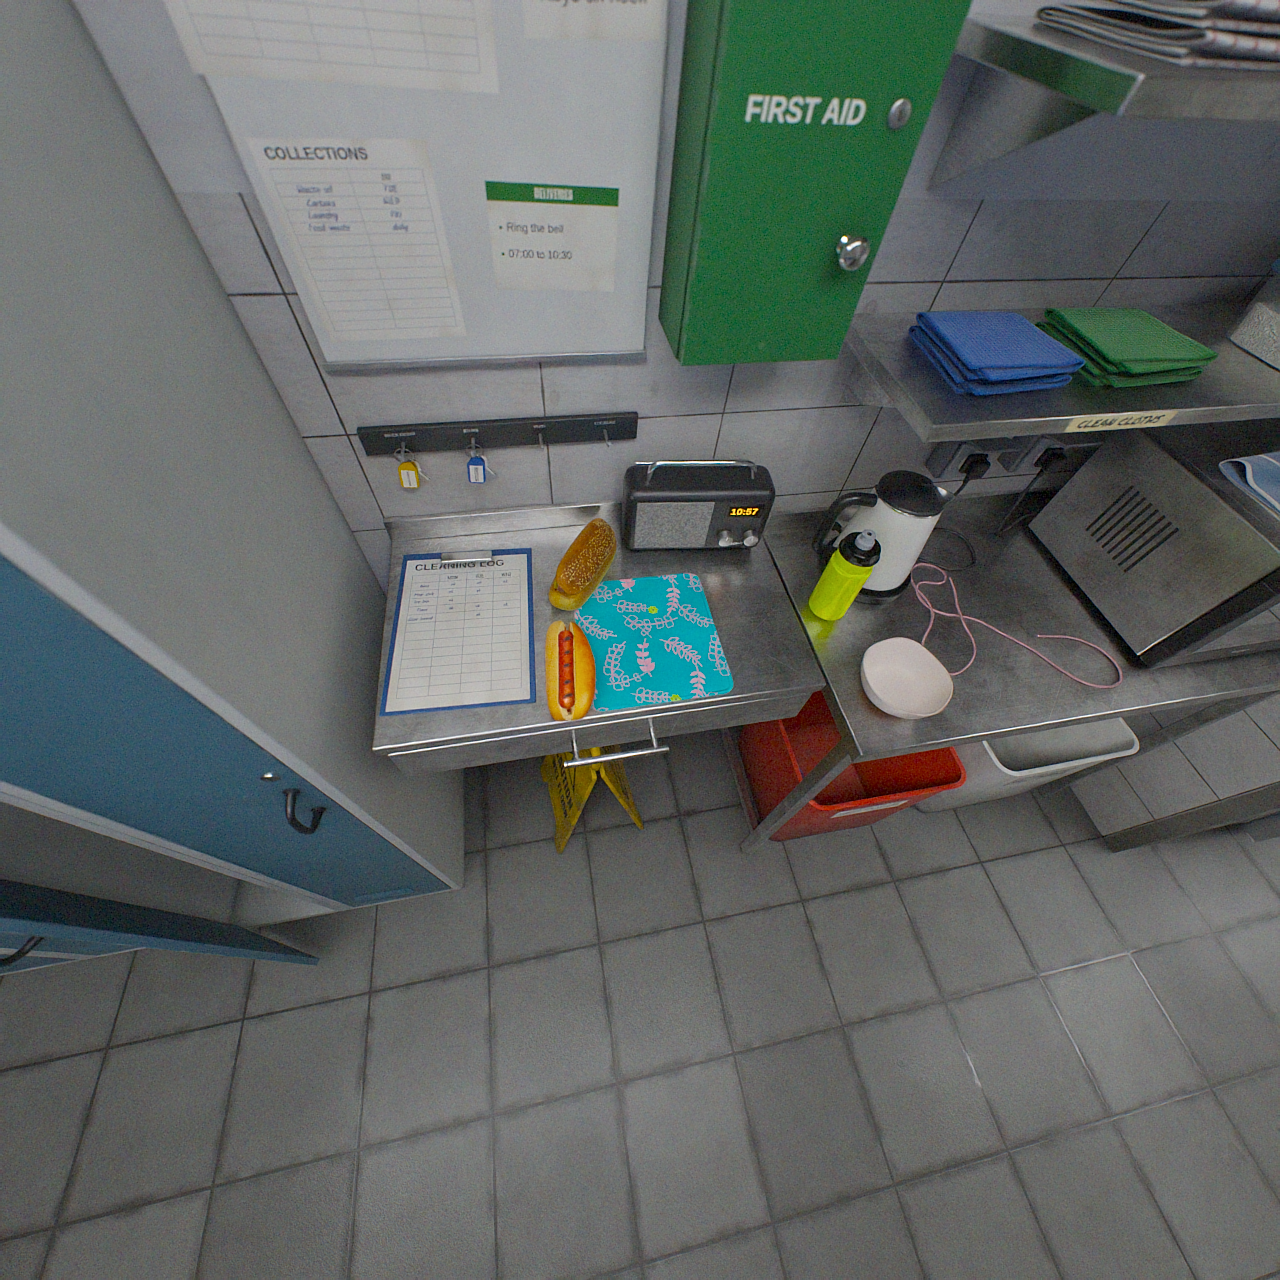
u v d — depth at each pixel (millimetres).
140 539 450
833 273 619
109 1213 1135
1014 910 1588
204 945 955
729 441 956
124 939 795
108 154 466
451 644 858
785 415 932
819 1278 1144
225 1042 1306
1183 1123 1329
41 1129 1201
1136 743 1419
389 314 671
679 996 1416
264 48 478
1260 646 1011
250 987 1371
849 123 507
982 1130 1298
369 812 883
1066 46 452
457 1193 1183
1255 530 830
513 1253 1137
